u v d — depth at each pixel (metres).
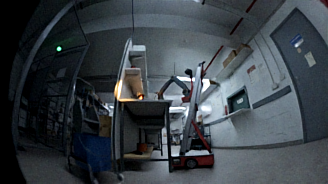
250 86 2.457
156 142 5.688
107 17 1.916
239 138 2.778
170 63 4.300
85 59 3.133
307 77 1.022
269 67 1.849
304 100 1.113
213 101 4.310
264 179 0.601
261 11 1.657
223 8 1.562
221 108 3.757
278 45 1.519
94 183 0.506
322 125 0.723
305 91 1.087
